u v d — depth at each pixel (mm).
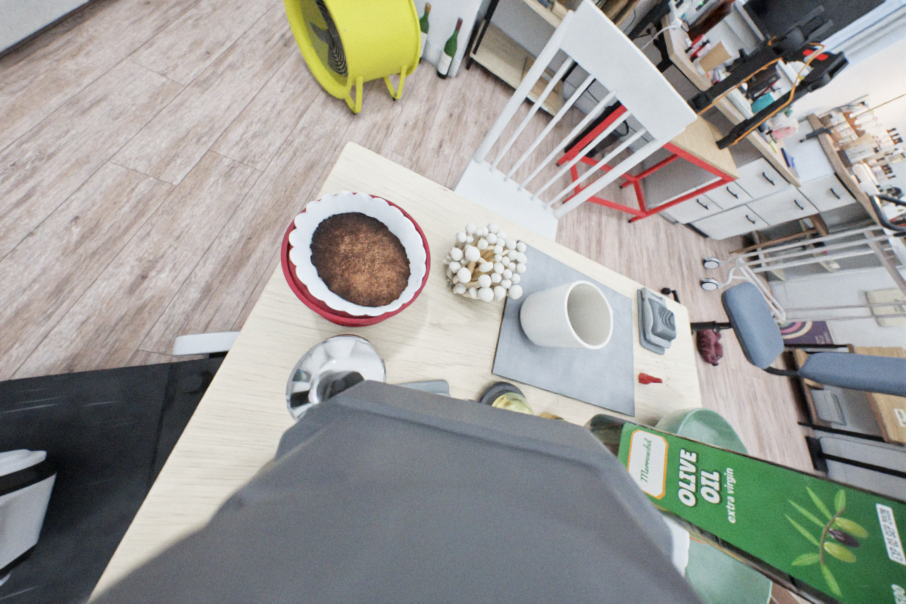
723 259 2590
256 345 226
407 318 291
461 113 1494
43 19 742
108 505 494
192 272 771
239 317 790
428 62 1494
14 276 624
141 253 734
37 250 652
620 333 438
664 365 477
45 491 414
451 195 370
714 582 336
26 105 717
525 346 345
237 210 867
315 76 1080
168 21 940
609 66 536
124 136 792
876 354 2046
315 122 1080
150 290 721
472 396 299
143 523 173
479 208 386
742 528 143
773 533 134
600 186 751
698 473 170
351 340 148
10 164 673
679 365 498
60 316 638
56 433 491
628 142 646
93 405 520
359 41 906
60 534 463
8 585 429
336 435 60
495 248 285
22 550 385
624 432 223
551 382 347
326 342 143
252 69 1027
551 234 865
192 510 184
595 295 306
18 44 745
